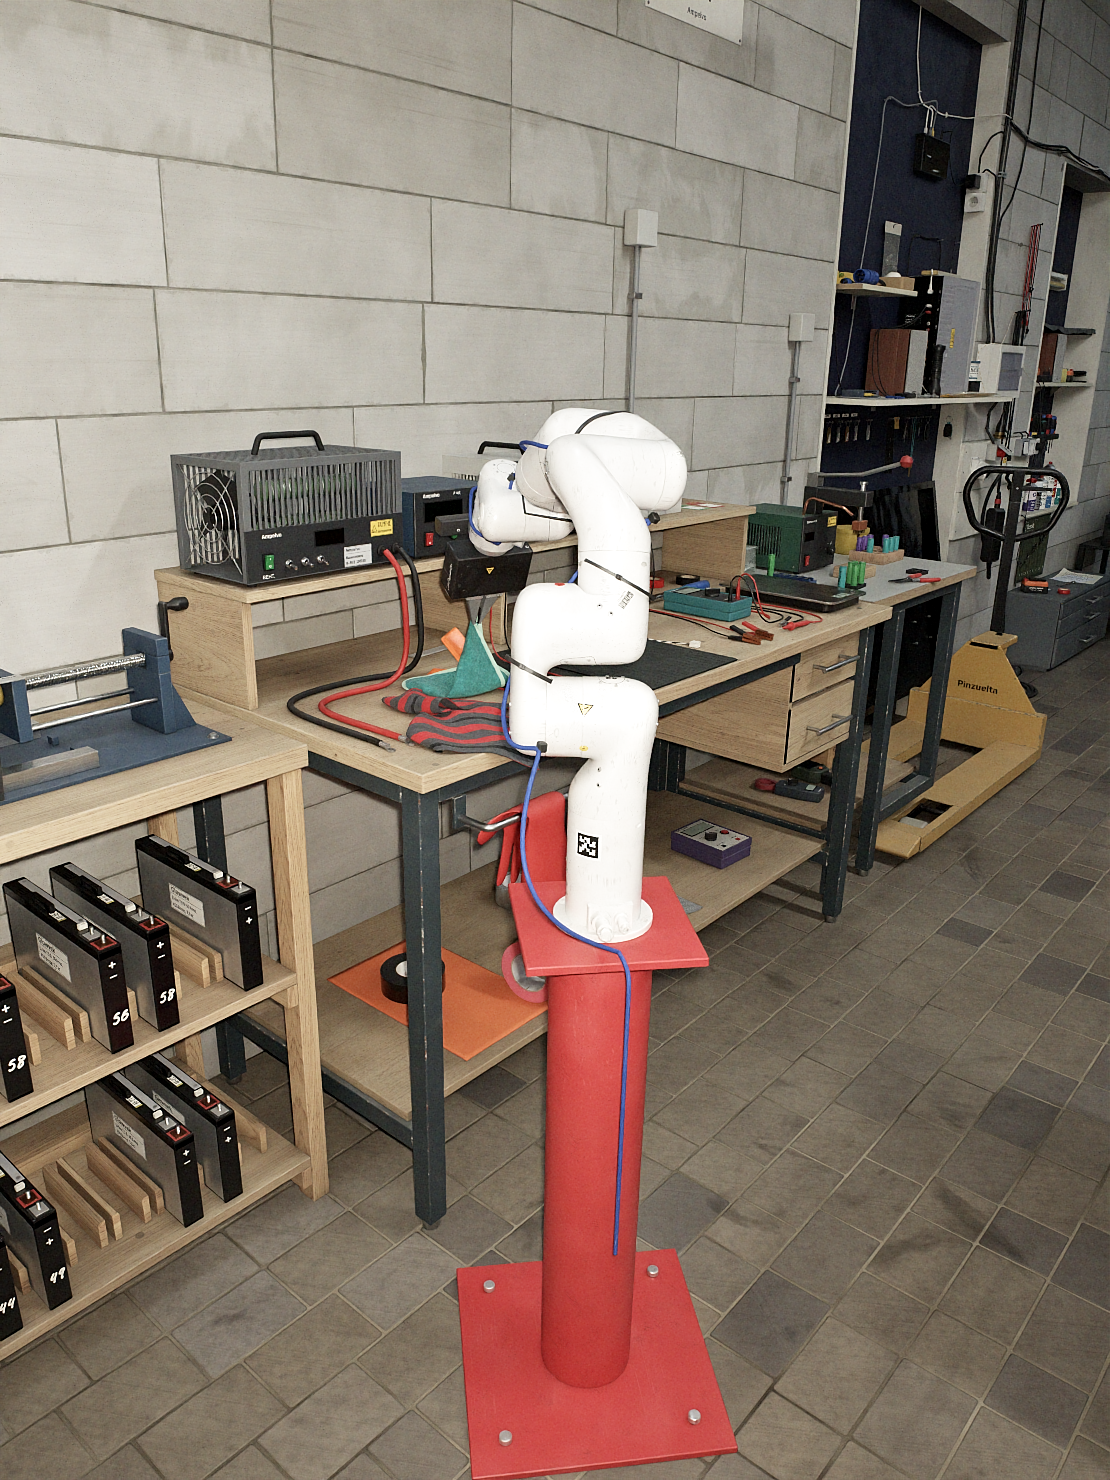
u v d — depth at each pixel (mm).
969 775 3739
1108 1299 1733
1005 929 2894
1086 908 3013
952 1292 1748
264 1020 2070
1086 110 4760
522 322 2423
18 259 1597
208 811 2016
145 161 1705
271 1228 1858
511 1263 1782
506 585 1816
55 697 1803
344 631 2242
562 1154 1440
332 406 2092
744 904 3010
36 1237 1513
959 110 4025
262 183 1868
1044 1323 1689
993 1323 1689
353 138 1983
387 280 2118
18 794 1423
